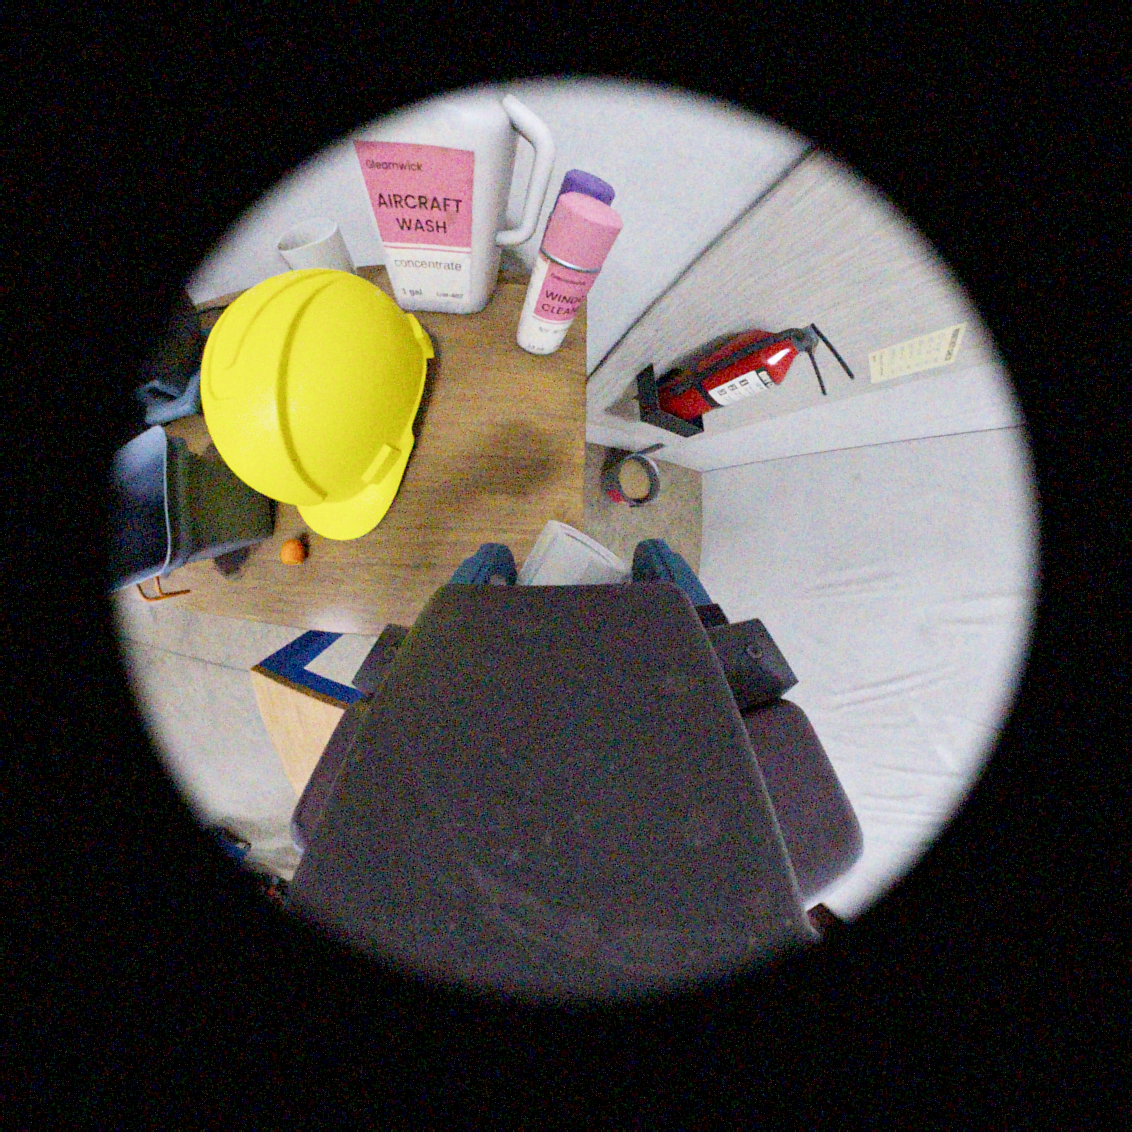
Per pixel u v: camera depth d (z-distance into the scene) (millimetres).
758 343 214
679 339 355
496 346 224
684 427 540
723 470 1418
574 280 123
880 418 290
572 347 262
